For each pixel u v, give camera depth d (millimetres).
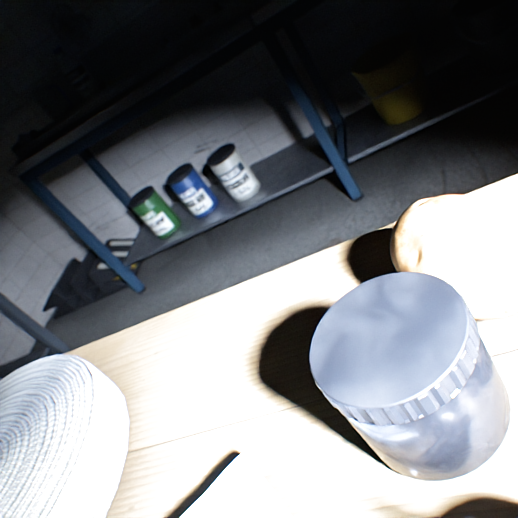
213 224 2202
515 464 254
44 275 2973
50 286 2984
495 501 248
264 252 2129
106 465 393
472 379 235
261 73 2220
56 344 2193
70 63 2113
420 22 2034
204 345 470
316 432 332
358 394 237
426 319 247
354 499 286
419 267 315
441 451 246
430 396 222
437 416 231
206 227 2217
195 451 379
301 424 343
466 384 234
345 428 322
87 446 384
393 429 238
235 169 2094
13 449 429
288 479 318
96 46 2188
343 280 428
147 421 436
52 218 2864
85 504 368
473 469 258
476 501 252
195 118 2386
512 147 1738
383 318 263
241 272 2113
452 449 246
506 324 313
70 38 2196
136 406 460
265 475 329
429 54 2111
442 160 1907
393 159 2105
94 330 2472
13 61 2287
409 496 270
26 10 2141
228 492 314
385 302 271
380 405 226
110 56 2210
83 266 2732
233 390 404
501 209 388
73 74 2129
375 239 445
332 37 2098
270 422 359
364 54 1943
